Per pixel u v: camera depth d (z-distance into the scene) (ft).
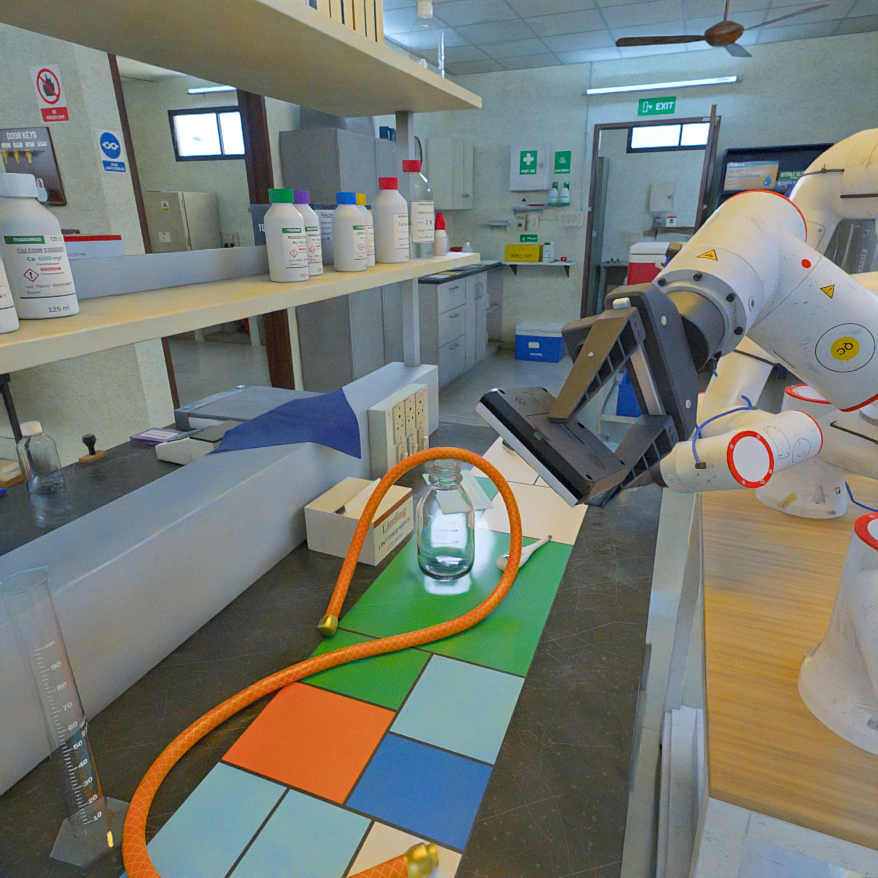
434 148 17.334
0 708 1.810
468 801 1.798
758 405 14.634
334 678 2.270
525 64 17.246
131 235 8.670
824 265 1.514
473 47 15.427
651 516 3.464
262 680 2.193
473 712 2.111
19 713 1.866
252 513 2.789
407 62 2.991
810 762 2.005
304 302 2.416
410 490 3.246
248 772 1.899
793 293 1.504
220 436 4.364
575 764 1.922
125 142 8.411
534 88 17.816
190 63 2.809
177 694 2.217
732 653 2.485
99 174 8.131
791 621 2.677
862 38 14.918
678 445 3.021
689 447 2.913
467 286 16.473
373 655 2.373
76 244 2.272
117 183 8.378
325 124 11.420
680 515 9.397
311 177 11.367
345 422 3.462
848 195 2.763
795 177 15.750
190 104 22.083
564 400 1.173
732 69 15.999
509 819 1.753
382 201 3.407
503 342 20.678
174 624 2.417
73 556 2.128
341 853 1.660
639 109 17.023
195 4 2.026
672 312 1.321
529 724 2.070
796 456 2.835
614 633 2.509
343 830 1.720
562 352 19.338
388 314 13.620
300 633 2.525
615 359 1.249
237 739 2.016
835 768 1.985
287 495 3.033
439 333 14.966
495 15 12.967
